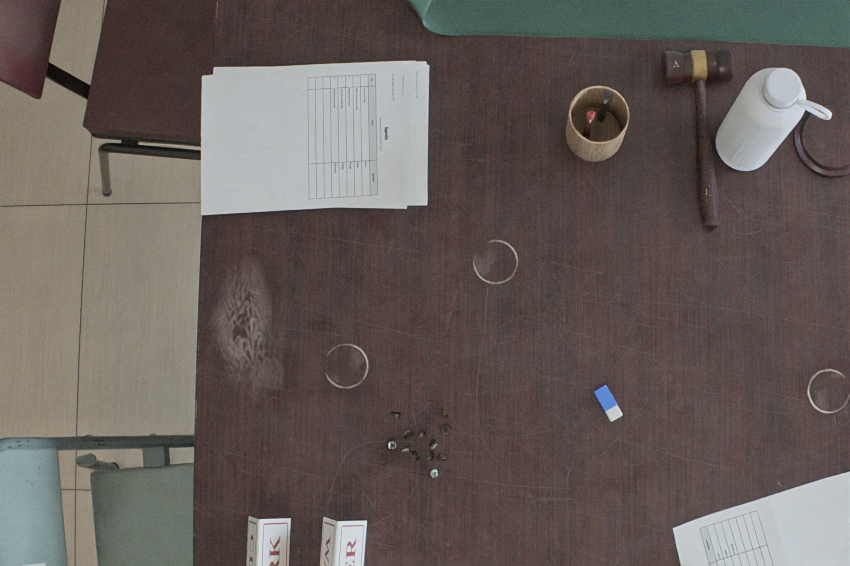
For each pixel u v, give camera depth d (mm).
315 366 1742
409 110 1761
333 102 1757
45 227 2500
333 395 1740
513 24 1790
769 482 1746
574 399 1748
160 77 2040
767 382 1757
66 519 2451
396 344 1748
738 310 1765
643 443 1746
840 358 1763
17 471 1736
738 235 1774
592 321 1758
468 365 1748
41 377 2474
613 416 1736
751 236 1774
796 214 1779
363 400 1740
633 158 1779
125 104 2035
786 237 1776
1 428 2463
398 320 1751
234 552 1718
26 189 2506
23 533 1730
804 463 1749
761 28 1800
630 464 1743
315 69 1759
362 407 1739
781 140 1634
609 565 1730
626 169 1777
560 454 1741
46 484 1789
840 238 1778
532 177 1773
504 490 1735
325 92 1758
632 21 1796
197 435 1730
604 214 1771
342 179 1748
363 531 1716
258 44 1779
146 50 2044
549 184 1773
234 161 1746
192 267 2501
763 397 1756
